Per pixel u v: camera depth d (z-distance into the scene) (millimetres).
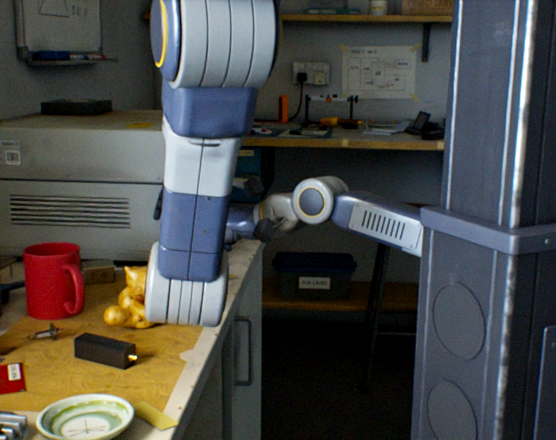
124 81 2677
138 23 2830
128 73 2722
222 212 747
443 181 628
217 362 1316
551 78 547
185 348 974
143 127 1323
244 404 1527
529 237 546
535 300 566
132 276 1038
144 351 964
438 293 625
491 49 565
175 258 773
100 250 1331
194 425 1348
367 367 2566
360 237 3158
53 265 1049
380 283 2533
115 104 2581
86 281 1228
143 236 1317
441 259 618
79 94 2231
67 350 964
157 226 1311
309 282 2887
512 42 545
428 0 2752
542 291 568
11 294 1182
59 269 1054
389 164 3078
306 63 3003
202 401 1336
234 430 1389
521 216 562
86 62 2057
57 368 909
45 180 1310
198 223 751
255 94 682
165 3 622
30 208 1325
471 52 584
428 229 630
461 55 595
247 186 1102
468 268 590
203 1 614
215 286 795
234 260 1389
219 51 625
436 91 2996
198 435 1352
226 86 664
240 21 623
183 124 676
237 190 2553
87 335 939
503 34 552
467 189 603
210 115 677
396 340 3050
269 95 3061
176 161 710
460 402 613
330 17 2758
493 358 574
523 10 533
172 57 627
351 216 1006
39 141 1296
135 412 801
